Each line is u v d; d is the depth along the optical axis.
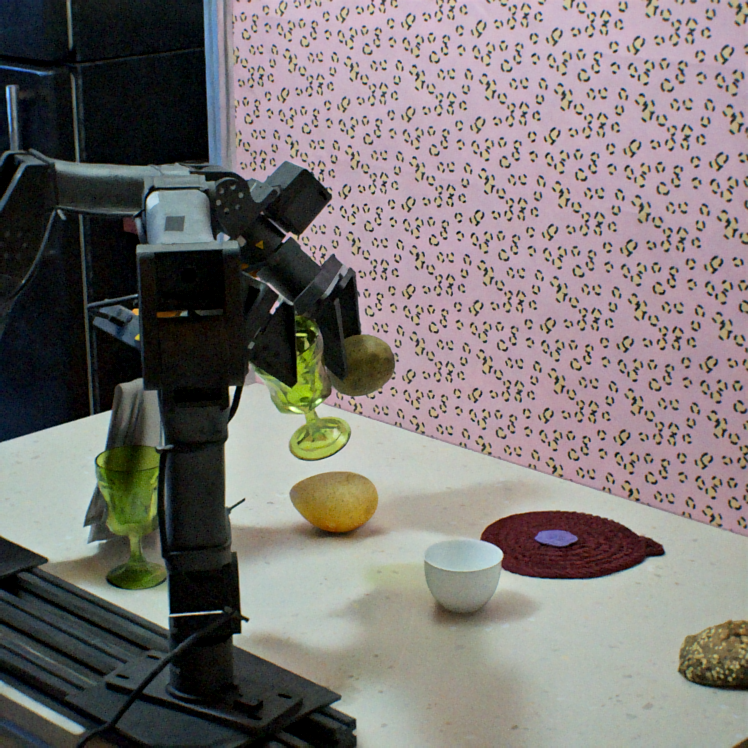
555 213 2.258
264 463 2.413
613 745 1.685
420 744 1.690
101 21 3.262
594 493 2.299
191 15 3.410
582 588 2.022
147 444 2.062
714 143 2.068
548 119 2.233
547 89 2.224
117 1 3.279
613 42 2.138
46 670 1.784
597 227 2.215
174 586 1.653
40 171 1.917
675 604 1.980
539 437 2.360
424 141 2.390
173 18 3.380
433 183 2.395
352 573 2.066
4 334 3.493
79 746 1.616
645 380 2.215
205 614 1.705
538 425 2.357
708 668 1.790
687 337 2.155
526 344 2.340
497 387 2.394
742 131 2.038
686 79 2.076
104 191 1.971
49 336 3.386
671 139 2.109
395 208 2.455
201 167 2.054
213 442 1.566
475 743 1.691
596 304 2.243
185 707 1.672
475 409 2.431
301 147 2.561
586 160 2.205
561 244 2.262
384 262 2.493
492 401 2.406
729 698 1.772
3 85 3.311
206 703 1.673
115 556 2.119
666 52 2.087
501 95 2.278
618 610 1.966
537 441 2.364
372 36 2.415
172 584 1.651
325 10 2.467
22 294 3.418
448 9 2.309
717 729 1.713
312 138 2.541
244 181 2.039
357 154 2.484
